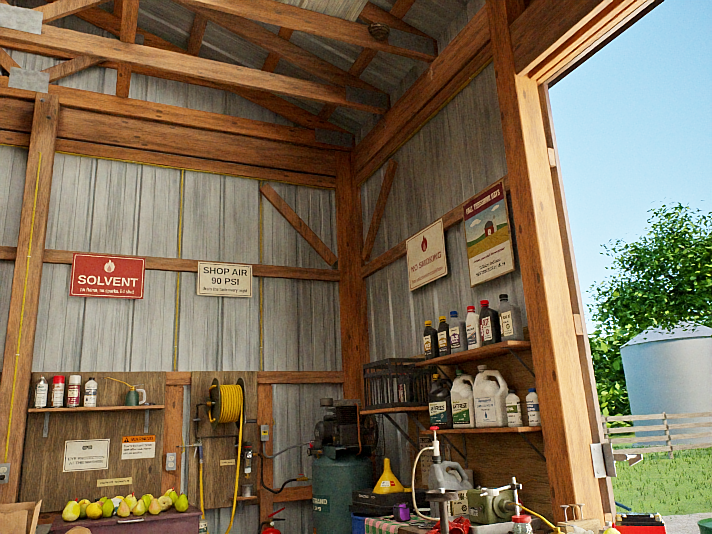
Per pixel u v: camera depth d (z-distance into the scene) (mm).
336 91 4217
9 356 3400
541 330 2471
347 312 4541
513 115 2747
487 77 3262
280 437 4098
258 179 4559
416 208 3905
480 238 3140
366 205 4687
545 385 2426
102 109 4137
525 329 2744
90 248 3922
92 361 3736
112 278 3887
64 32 3497
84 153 4039
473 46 3345
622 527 1894
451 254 3476
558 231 2596
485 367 2826
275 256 4462
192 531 3118
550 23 2570
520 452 2716
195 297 4122
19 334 3446
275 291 4385
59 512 3408
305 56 4189
